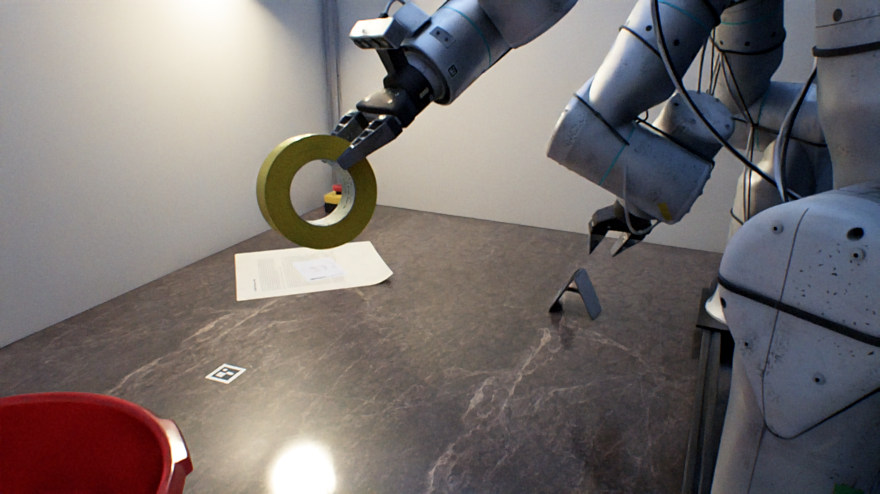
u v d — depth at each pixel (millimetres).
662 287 1393
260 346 1129
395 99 740
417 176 1894
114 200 1281
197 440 878
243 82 1567
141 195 1339
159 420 690
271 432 896
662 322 1232
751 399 428
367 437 888
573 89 1624
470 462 840
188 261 1489
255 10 1567
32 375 1032
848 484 394
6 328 1119
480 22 766
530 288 1381
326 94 1895
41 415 734
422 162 1872
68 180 1184
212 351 1110
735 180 1533
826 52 418
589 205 1703
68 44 1144
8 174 1082
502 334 1180
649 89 816
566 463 840
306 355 1100
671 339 1167
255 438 883
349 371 1052
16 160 1091
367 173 748
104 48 1210
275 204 703
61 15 1125
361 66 1856
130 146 1296
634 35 815
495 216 1829
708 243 1605
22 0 1060
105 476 744
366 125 792
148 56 1303
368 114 780
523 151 1732
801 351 377
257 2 1570
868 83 397
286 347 1126
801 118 998
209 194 1519
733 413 454
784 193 491
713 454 860
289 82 1729
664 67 808
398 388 1005
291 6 1689
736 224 1119
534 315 1256
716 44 999
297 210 1850
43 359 1080
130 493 731
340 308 1278
